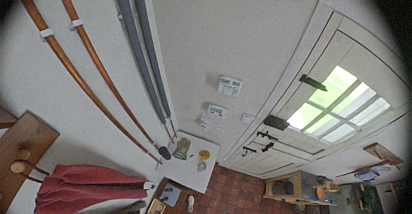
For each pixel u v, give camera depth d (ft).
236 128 2.553
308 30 0.552
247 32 0.933
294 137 1.870
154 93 1.661
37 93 0.333
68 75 0.533
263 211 3.816
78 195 0.585
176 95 2.478
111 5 0.543
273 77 1.223
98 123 1.006
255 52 1.088
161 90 1.852
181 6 0.905
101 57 0.767
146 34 1.009
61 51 0.349
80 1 0.307
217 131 3.018
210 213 4.039
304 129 1.555
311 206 3.144
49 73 0.378
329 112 1.023
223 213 4.002
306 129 1.524
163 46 1.516
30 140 0.309
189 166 2.972
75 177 0.550
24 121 0.259
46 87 0.389
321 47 0.579
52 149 0.516
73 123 0.702
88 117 0.859
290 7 0.497
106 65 0.863
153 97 1.702
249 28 0.884
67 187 0.461
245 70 1.362
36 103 0.342
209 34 1.138
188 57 1.560
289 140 2.018
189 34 1.224
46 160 0.458
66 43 0.405
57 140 0.560
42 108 0.395
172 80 2.127
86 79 0.713
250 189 4.635
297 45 0.746
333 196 1.775
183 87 2.180
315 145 1.627
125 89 1.264
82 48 0.549
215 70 1.582
